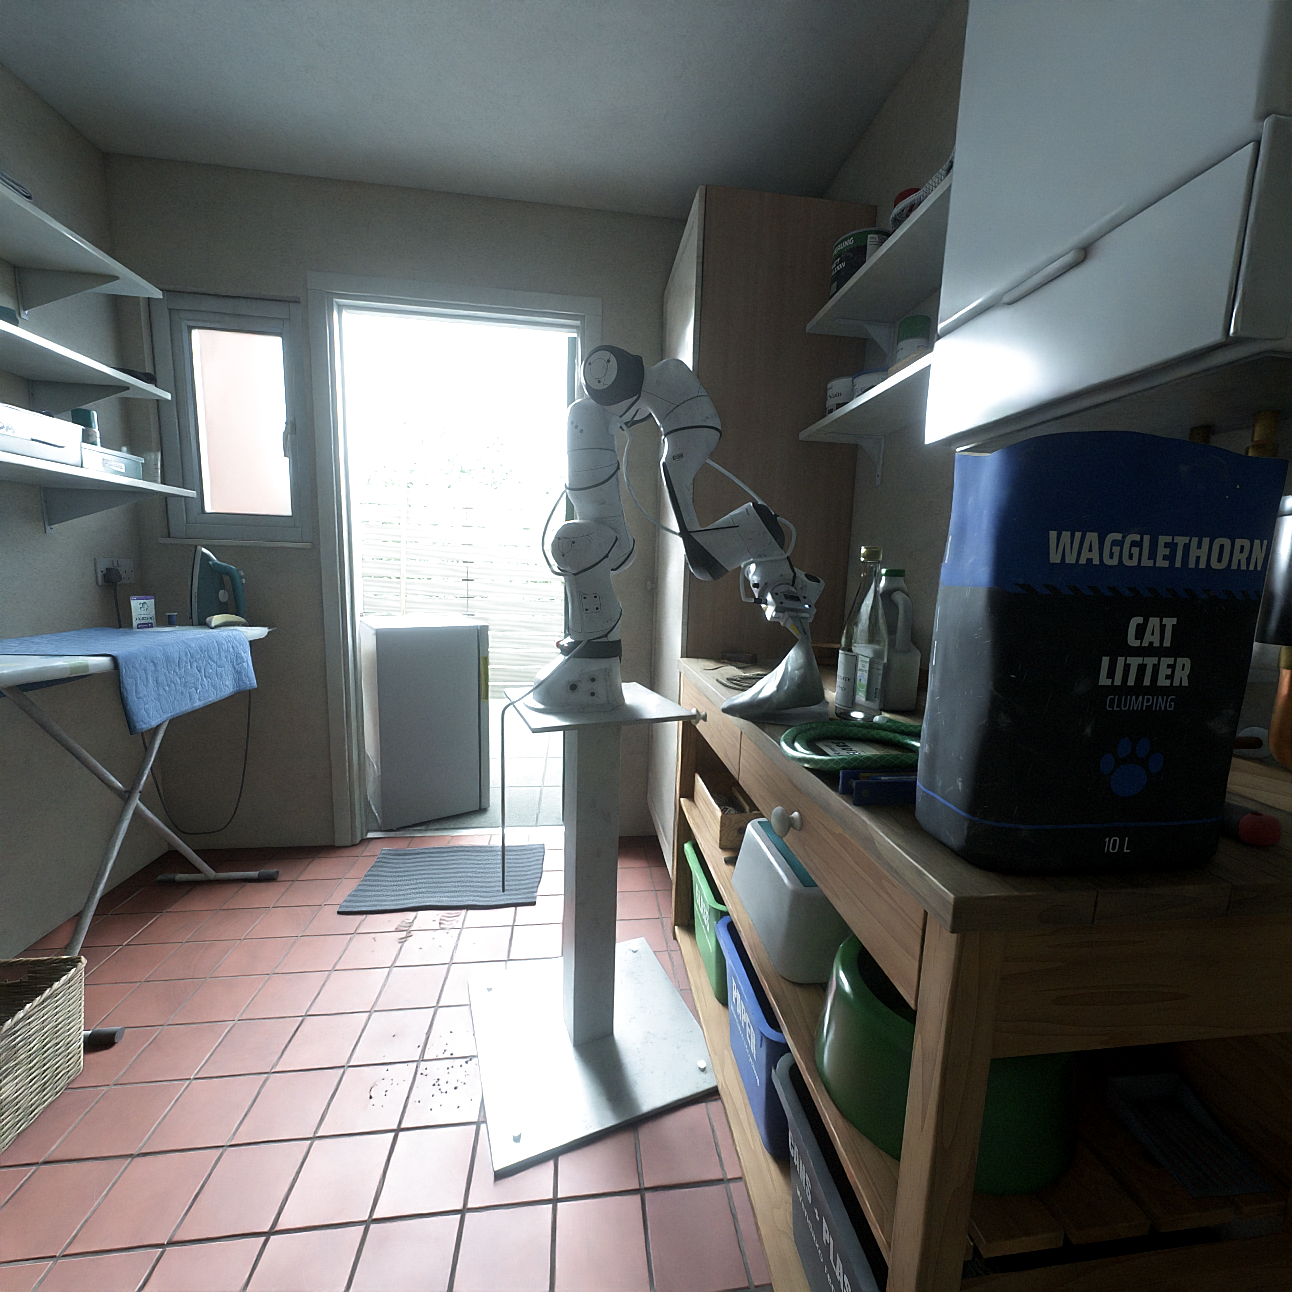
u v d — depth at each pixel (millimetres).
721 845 1315
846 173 1698
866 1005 671
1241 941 489
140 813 1572
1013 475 430
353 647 2117
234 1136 1064
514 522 4306
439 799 2385
